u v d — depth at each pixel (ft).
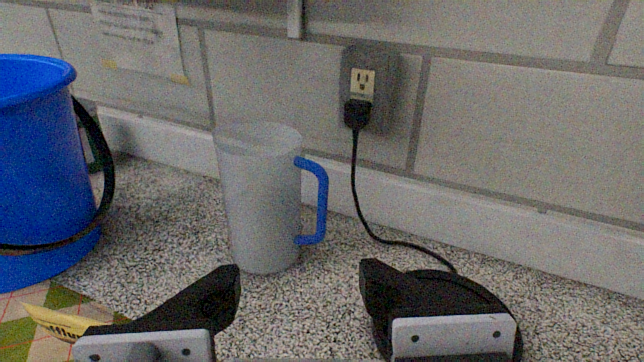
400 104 1.990
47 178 1.730
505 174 1.926
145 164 2.878
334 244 2.152
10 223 1.678
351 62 1.822
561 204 1.881
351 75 1.845
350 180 2.249
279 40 2.112
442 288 1.821
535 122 1.762
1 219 1.650
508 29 1.645
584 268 1.906
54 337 1.563
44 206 1.756
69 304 1.767
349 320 1.721
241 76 2.324
